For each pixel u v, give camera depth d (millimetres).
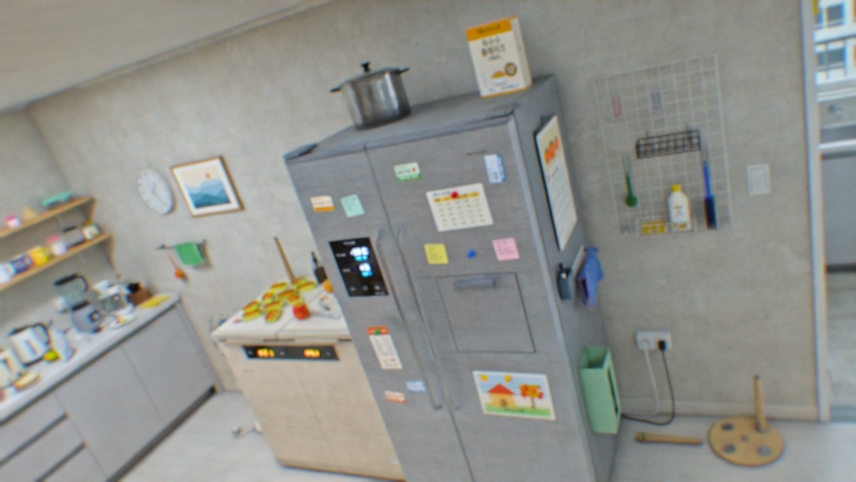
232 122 3144
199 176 3399
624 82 2268
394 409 2517
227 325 2972
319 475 3130
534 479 2367
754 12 2001
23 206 3702
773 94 2087
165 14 1777
